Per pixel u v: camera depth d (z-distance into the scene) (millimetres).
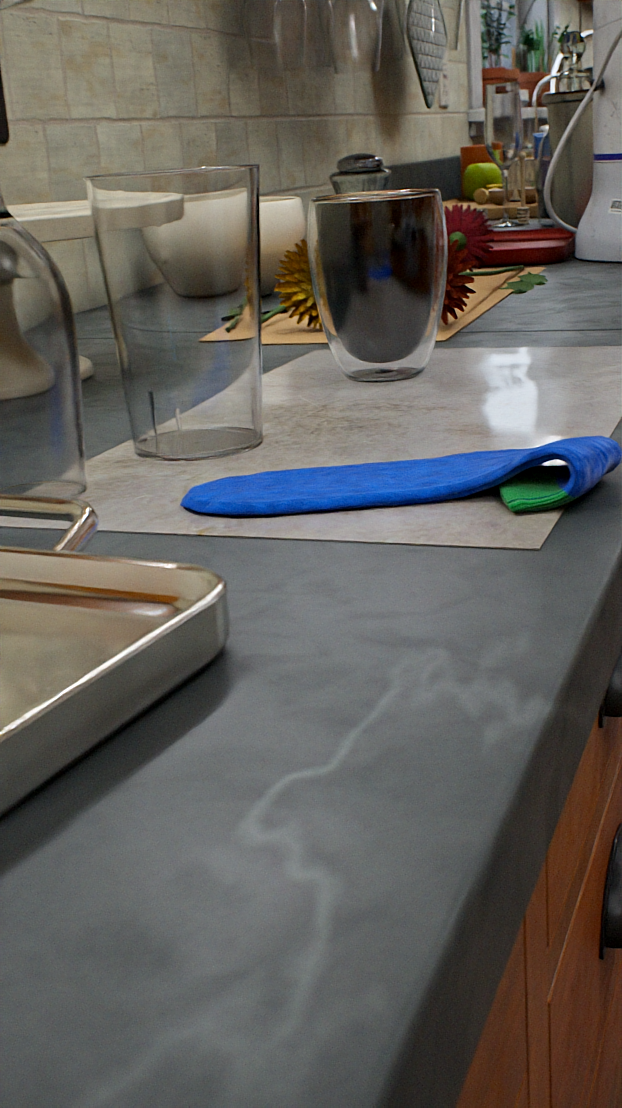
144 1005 239
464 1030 264
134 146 1416
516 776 315
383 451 644
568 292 1205
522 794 312
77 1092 218
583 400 728
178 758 335
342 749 334
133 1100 215
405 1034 228
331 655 395
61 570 442
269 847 290
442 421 701
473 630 407
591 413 694
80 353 1047
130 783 324
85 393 867
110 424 760
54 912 271
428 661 386
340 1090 214
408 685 370
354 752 332
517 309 1117
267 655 399
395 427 695
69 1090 219
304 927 259
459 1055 261
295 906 267
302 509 543
